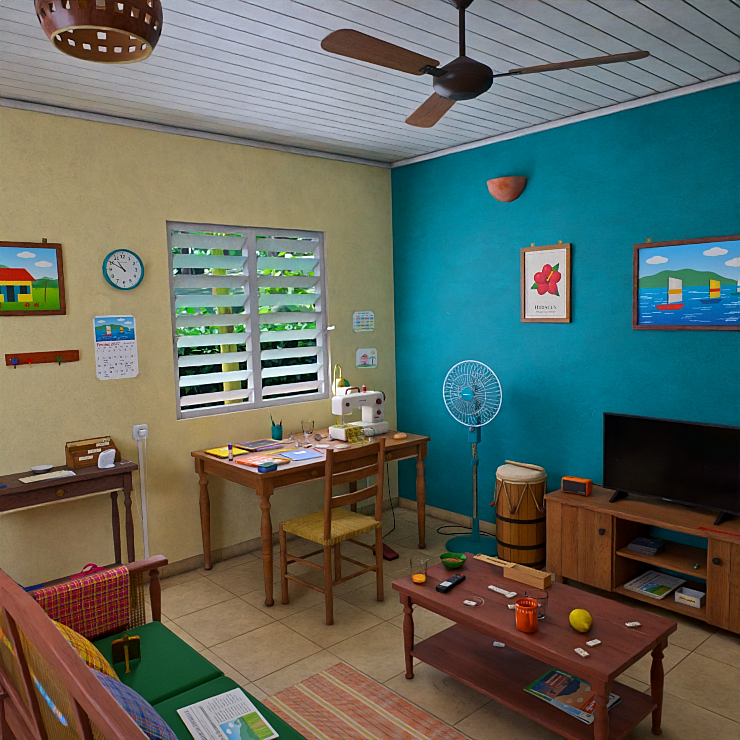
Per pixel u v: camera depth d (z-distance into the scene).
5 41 2.618
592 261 3.883
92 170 3.611
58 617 2.362
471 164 4.489
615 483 3.639
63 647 1.375
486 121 3.956
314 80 3.162
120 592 2.509
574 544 3.641
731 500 3.192
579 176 3.900
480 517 4.690
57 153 3.489
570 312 4.004
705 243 3.393
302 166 4.526
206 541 4.094
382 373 5.128
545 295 4.128
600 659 2.185
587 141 3.843
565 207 3.985
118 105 3.464
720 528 3.133
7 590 1.658
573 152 3.916
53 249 3.492
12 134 3.344
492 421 4.538
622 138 3.686
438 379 4.883
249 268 4.329
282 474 3.608
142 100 3.392
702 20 2.594
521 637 2.342
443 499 4.947
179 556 4.079
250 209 4.276
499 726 2.526
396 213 5.066
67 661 1.329
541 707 2.425
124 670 2.227
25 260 3.406
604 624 2.420
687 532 3.189
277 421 4.505
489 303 4.473
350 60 2.917
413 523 4.900
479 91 2.276
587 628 2.324
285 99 3.438
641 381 3.720
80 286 3.603
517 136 4.169
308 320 4.758
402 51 2.046
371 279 5.000
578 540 3.620
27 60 2.819
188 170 3.980
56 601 2.352
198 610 3.575
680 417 3.574
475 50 2.840
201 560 4.173
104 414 3.727
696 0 2.418
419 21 2.535
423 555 4.270
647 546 3.440
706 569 3.226
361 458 3.984
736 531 3.087
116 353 3.752
